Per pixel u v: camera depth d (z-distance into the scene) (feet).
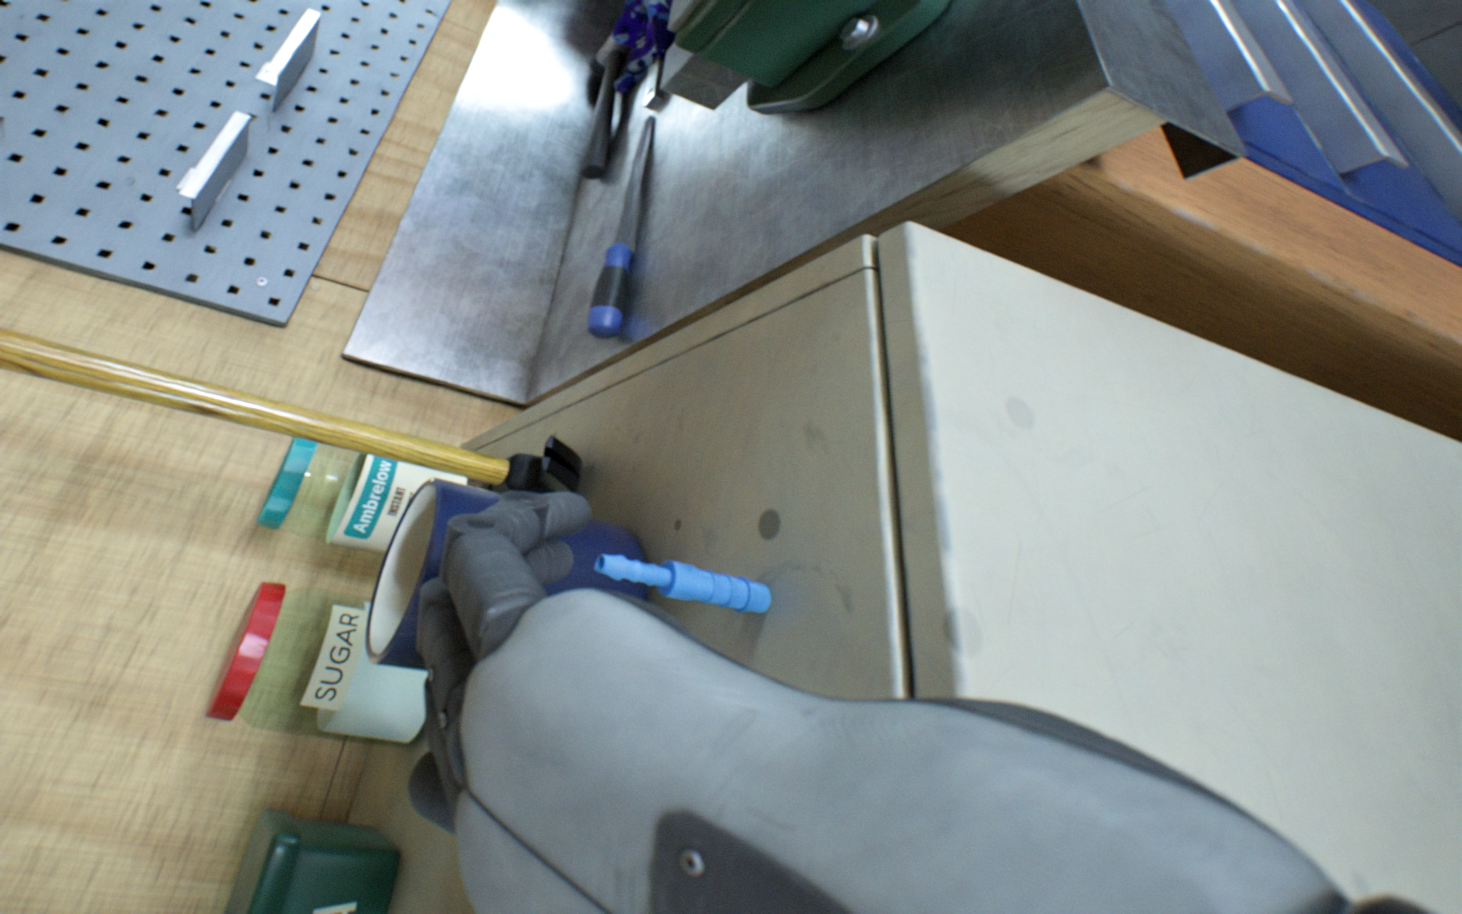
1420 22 2.904
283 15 2.813
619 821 0.308
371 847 1.314
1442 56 2.793
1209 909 0.211
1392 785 0.659
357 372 2.272
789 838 0.269
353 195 2.595
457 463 1.261
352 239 2.503
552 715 0.341
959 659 0.550
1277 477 0.841
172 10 2.621
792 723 0.303
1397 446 0.996
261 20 2.758
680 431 1.059
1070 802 0.241
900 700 0.306
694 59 1.548
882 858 0.250
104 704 1.651
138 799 1.594
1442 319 1.313
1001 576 0.604
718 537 0.870
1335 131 1.648
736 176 1.639
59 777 1.563
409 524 1.078
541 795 0.338
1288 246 1.204
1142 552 0.686
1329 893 0.220
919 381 0.699
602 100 2.909
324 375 2.227
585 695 0.339
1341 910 0.210
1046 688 0.564
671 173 2.037
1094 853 0.229
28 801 1.527
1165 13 1.056
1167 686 0.614
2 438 1.828
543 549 0.673
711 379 1.042
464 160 2.787
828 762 0.282
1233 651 0.667
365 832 1.421
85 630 1.703
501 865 0.353
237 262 2.238
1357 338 1.346
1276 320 1.337
